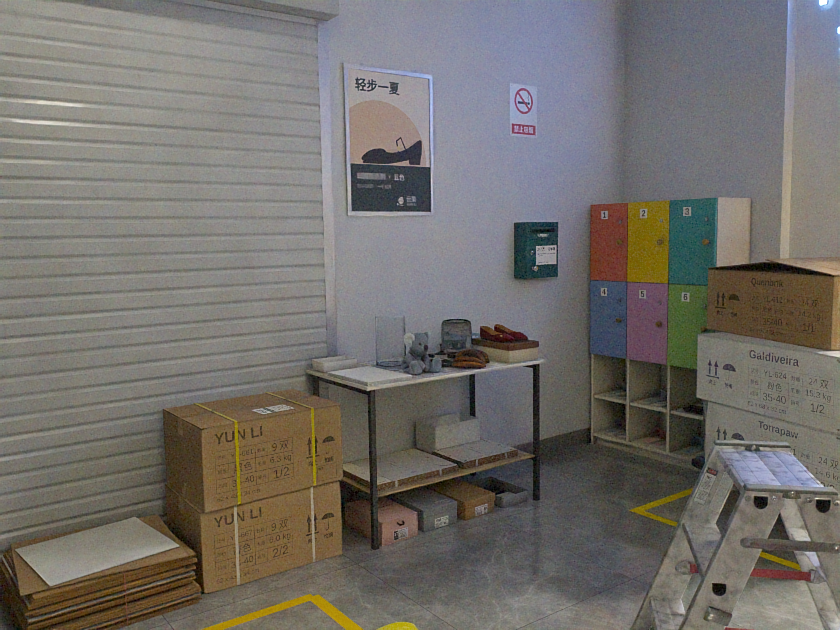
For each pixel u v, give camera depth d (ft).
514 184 14.447
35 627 8.264
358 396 12.722
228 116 11.031
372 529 10.868
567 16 14.945
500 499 12.427
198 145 10.789
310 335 12.077
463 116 13.597
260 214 11.422
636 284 14.793
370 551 10.838
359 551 10.845
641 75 15.716
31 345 9.708
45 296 9.775
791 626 8.584
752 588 9.510
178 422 9.944
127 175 10.248
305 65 11.676
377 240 12.714
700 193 14.806
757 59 13.665
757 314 11.724
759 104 13.698
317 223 12.002
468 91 13.622
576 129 15.332
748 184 13.984
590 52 15.406
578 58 15.214
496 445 12.956
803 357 10.488
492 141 14.043
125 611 8.836
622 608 9.065
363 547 10.982
